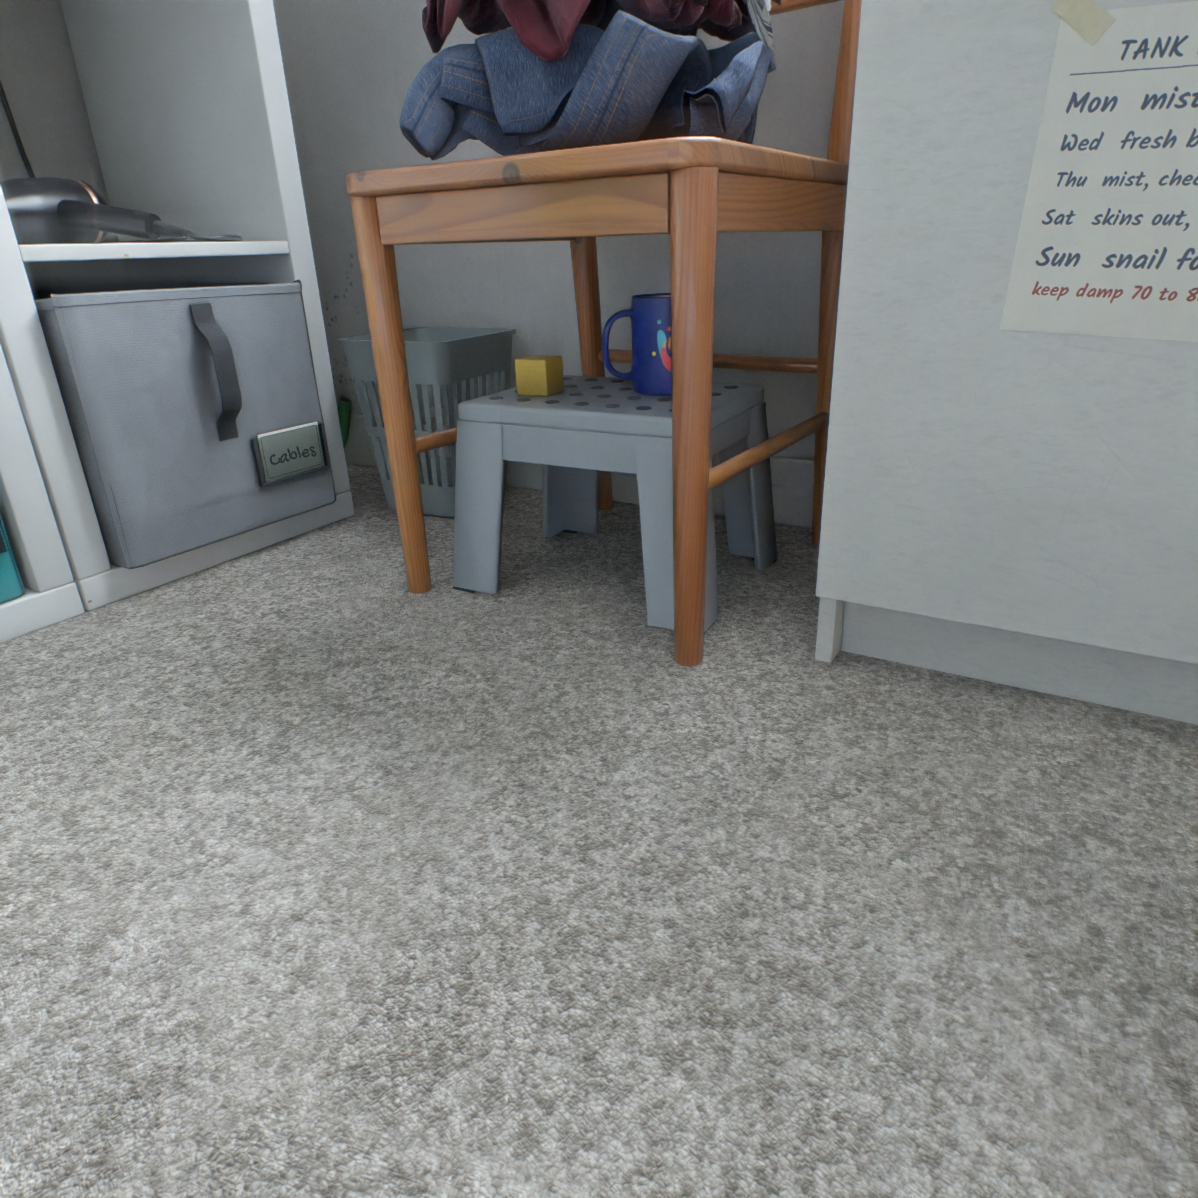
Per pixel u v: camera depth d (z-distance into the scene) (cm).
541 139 74.3
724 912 50.0
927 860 53.6
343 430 135.5
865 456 68.2
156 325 93.6
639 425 80.6
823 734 67.5
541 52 68.9
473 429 90.5
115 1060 41.9
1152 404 56.9
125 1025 43.8
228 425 103.0
